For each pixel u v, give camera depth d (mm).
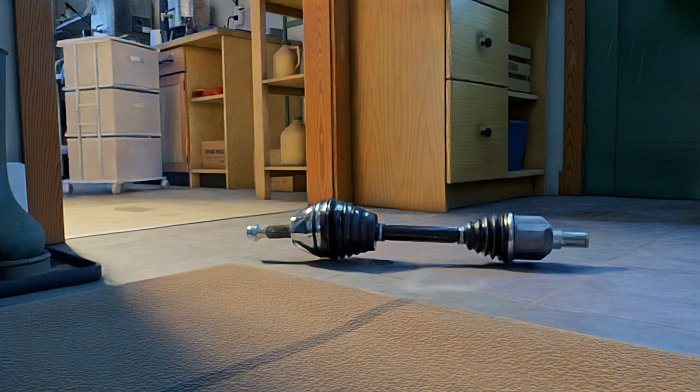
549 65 2257
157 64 3024
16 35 1159
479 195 1971
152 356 512
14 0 1152
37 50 1189
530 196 2234
